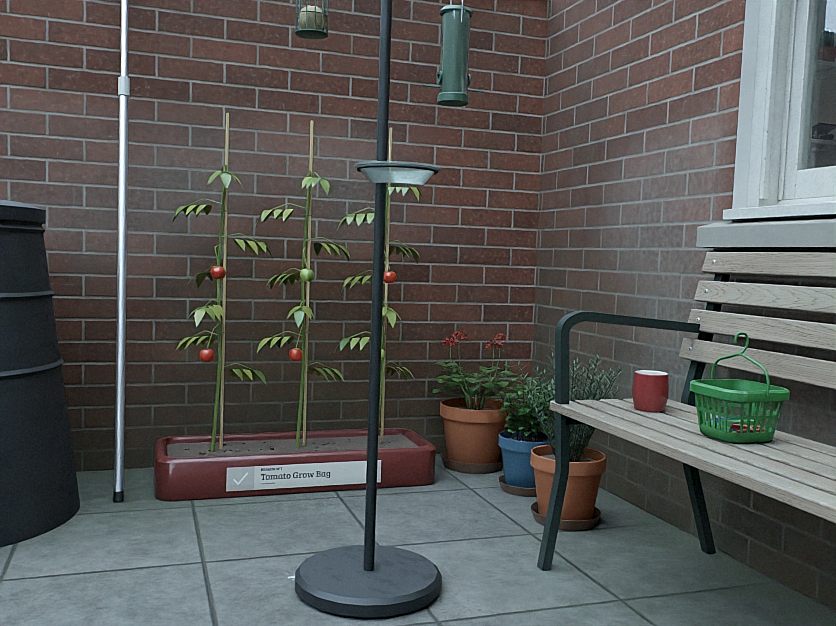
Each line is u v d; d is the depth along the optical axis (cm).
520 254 320.9
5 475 206.0
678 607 182.2
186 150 277.5
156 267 277.3
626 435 171.1
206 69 277.5
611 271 271.8
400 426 310.5
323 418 300.4
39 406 216.6
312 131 272.2
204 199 262.3
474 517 240.2
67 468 228.0
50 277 267.0
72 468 232.5
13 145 260.5
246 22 280.5
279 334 274.7
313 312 296.1
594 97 283.3
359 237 299.4
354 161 296.5
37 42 260.4
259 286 289.0
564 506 231.2
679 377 236.9
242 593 181.4
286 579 189.9
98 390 274.5
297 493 258.0
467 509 247.6
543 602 182.1
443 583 190.7
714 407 163.3
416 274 307.7
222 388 267.1
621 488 264.8
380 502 251.6
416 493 262.5
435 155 306.3
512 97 314.5
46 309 224.2
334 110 292.7
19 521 208.4
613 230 270.9
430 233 308.1
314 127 290.8
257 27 281.8
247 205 285.5
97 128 268.0
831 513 120.4
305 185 291.4
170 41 273.1
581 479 229.3
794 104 211.4
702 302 227.5
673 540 226.3
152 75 272.1
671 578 198.9
